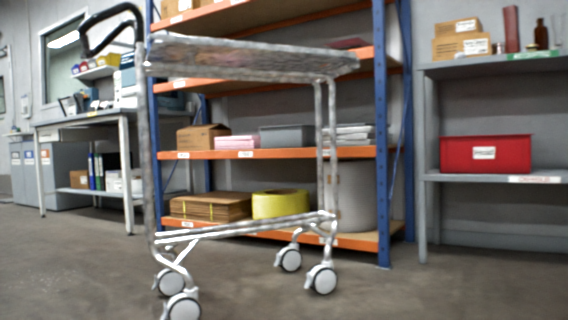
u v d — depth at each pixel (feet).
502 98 5.910
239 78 4.693
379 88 5.258
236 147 7.062
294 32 7.862
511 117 5.862
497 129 5.991
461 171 5.324
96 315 4.104
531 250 5.815
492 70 5.454
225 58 4.421
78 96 10.733
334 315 4.019
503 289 4.419
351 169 5.993
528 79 5.671
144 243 7.379
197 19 7.491
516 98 5.796
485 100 6.052
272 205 6.763
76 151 11.919
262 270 5.550
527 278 4.688
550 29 5.424
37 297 4.574
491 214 6.140
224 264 5.899
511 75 5.803
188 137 7.886
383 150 5.299
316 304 4.313
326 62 4.841
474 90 6.129
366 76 6.928
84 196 12.168
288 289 4.789
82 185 10.550
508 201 5.984
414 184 6.787
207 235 4.229
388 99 6.915
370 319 3.892
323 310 4.151
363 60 5.980
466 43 5.312
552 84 5.488
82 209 11.889
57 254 6.617
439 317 3.843
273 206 6.759
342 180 6.024
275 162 8.394
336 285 4.864
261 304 4.368
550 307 3.800
